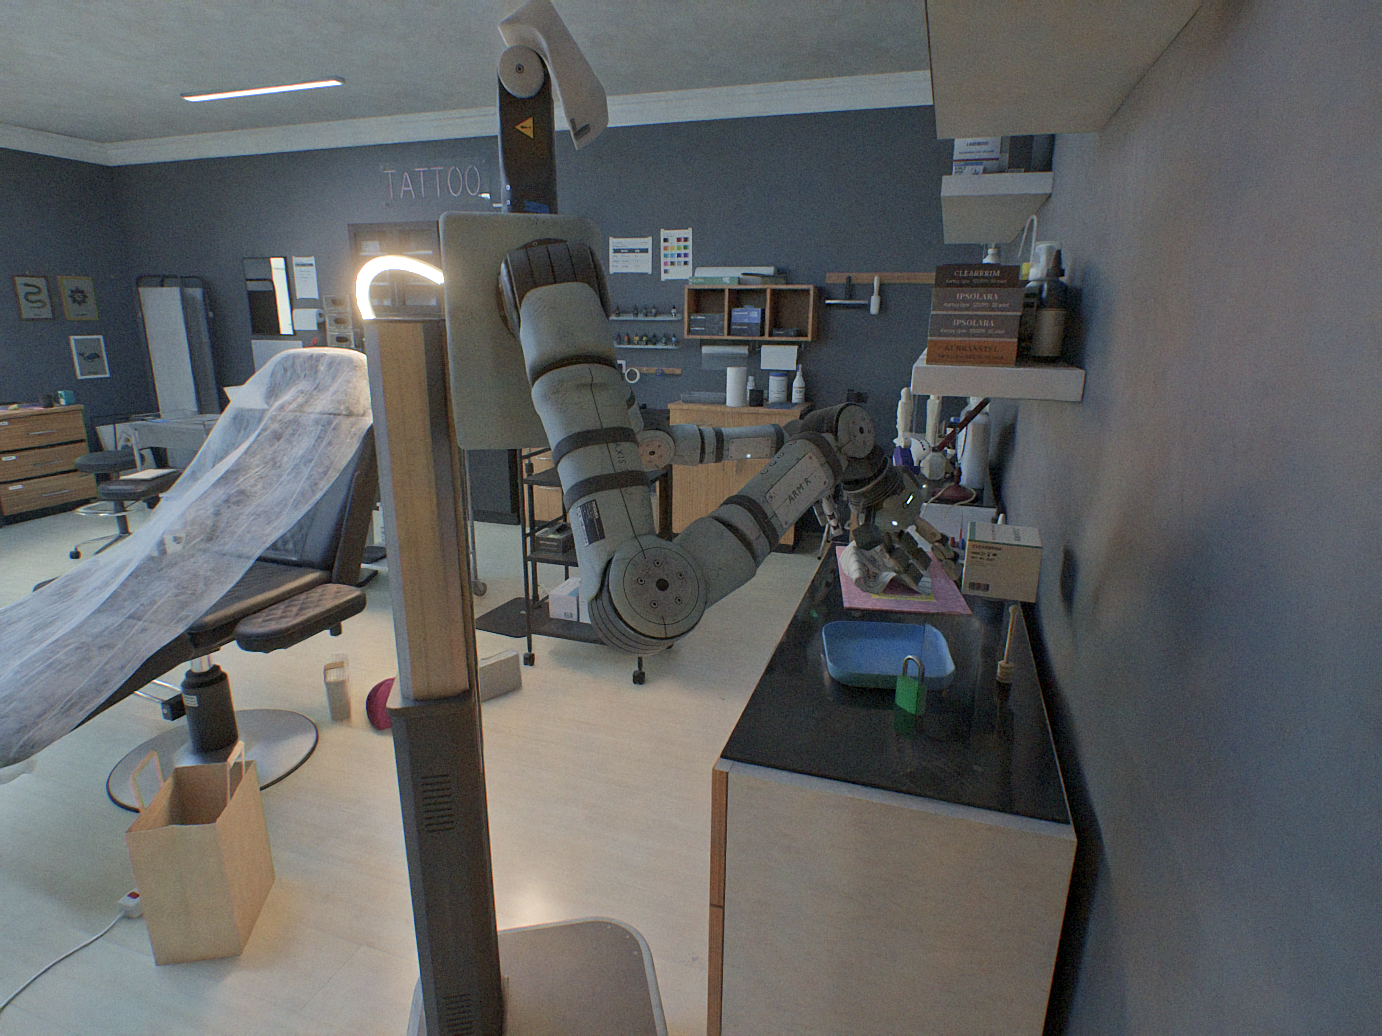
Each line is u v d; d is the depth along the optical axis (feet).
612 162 15.831
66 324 19.422
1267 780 1.334
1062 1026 2.649
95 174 19.726
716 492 15.261
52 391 19.260
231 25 11.365
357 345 18.827
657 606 2.132
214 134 18.359
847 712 3.095
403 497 3.131
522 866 6.613
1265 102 1.629
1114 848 2.244
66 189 19.106
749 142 14.880
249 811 5.948
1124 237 2.906
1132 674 2.242
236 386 19.532
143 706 9.184
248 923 5.805
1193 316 1.993
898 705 3.154
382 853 6.747
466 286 2.732
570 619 10.599
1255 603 1.456
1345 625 1.136
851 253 14.802
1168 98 2.438
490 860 4.027
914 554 3.166
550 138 3.030
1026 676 3.418
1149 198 2.573
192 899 5.467
